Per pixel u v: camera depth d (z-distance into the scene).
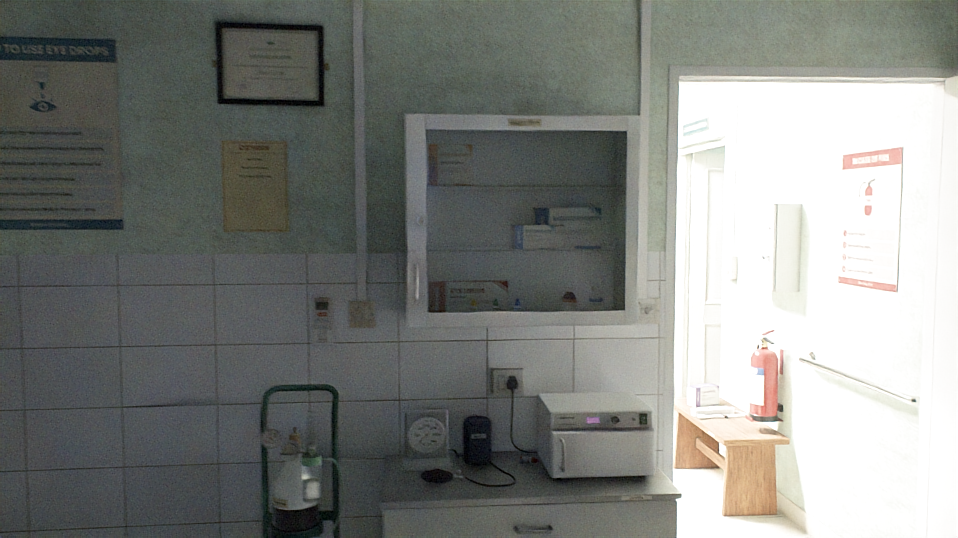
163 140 2.554
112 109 2.528
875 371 3.461
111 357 2.590
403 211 2.640
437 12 2.601
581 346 2.728
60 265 2.554
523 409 2.726
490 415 2.718
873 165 3.452
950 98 2.738
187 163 2.566
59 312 2.565
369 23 2.584
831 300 3.814
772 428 4.397
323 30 2.573
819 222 3.919
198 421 2.630
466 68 2.623
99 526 2.628
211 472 2.647
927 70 2.761
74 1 2.499
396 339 2.669
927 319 2.909
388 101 2.608
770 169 4.447
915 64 2.759
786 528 4.123
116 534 2.634
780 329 4.342
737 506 4.275
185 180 2.569
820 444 3.932
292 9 2.559
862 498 3.574
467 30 2.614
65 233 2.549
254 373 2.635
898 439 3.305
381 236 2.639
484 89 2.633
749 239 4.374
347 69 2.589
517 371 2.684
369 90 2.600
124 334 2.588
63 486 2.607
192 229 2.583
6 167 2.513
